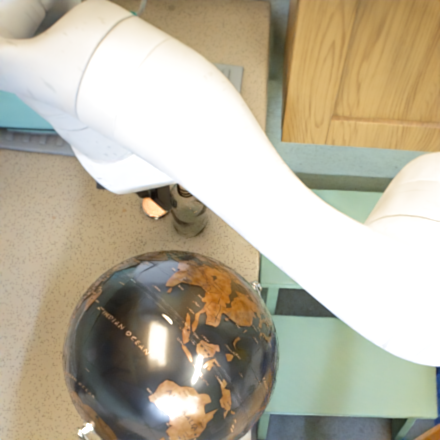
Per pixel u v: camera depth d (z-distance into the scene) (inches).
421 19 29.86
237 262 32.47
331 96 34.87
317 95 34.85
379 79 33.90
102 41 15.64
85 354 24.17
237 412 24.71
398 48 31.71
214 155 15.55
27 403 30.41
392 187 16.64
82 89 15.96
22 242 32.38
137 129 16.02
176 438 24.28
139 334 23.36
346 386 57.83
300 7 29.15
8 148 33.53
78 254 32.32
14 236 32.45
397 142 38.47
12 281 31.86
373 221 15.91
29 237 32.46
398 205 15.71
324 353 58.51
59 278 31.98
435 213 15.14
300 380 57.83
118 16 15.99
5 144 33.49
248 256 32.57
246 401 24.79
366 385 57.90
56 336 31.25
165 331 23.39
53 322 31.42
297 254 15.83
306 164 52.27
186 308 23.71
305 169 52.96
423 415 57.40
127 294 24.05
